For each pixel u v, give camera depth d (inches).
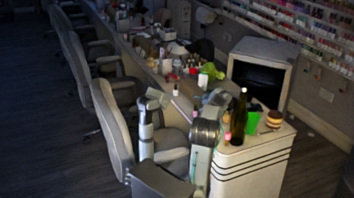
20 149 110.08
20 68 162.73
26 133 117.67
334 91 112.68
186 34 193.92
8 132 117.94
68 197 92.75
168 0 200.17
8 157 106.54
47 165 103.73
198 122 44.98
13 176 99.30
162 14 146.12
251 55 98.84
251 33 147.40
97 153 109.20
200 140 44.52
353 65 100.84
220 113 48.59
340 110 111.96
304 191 96.69
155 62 99.92
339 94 111.06
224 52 170.56
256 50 102.32
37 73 158.46
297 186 98.35
